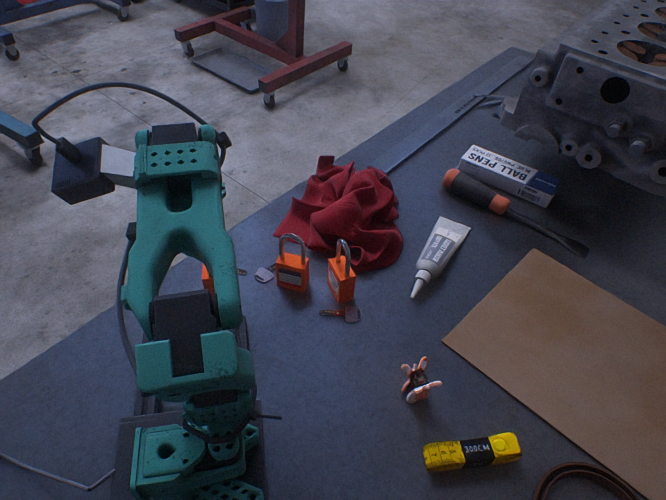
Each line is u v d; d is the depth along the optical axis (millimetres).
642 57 641
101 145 372
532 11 3895
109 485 437
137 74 2818
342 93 2775
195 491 397
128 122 2458
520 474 463
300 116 2578
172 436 375
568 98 643
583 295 621
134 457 363
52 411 482
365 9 3721
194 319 251
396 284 623
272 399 504
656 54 639
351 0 3844
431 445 455
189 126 328
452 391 521
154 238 277
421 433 487
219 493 398
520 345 563
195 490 396
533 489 453
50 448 457
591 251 684
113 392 500
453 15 3731
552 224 720
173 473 358
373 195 667
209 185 305
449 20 3653
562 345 565
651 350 566
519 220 723
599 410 510
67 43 3066
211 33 3269
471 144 860
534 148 862
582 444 483
